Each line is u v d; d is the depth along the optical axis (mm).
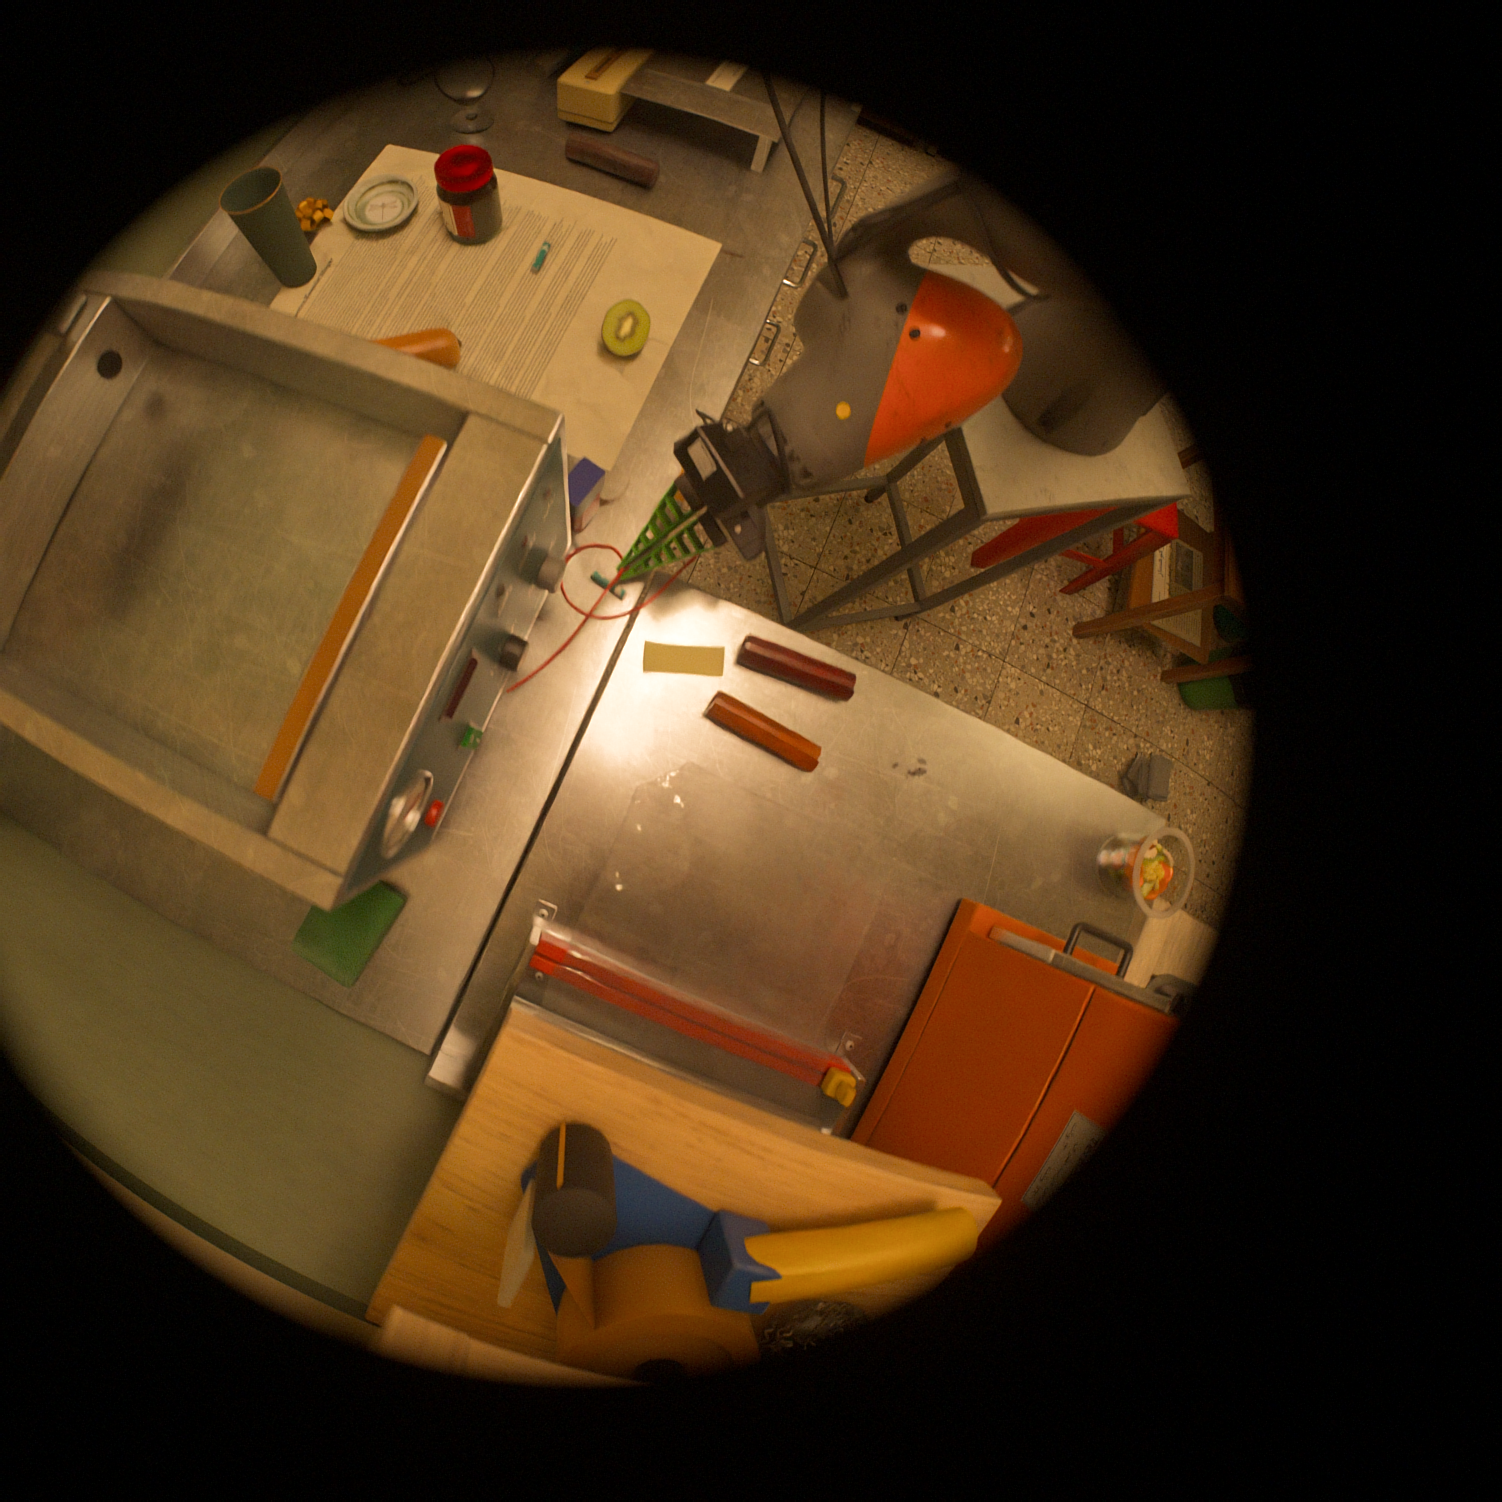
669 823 607
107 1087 352
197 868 604
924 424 409
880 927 600
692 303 646
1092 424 616
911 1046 558
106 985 454
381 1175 408
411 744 373
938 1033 531
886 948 599
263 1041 495
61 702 405
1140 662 1529
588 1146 262
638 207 657
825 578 1542
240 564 447
